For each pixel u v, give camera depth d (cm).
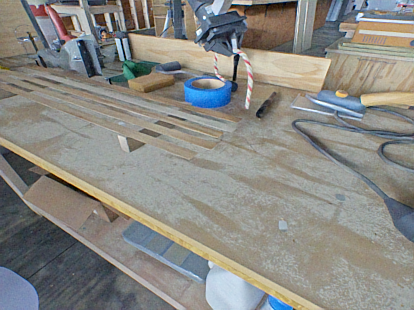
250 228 28.3
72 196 93.1
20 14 135.4
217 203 31.5
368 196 32.9
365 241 27.0
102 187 33.7
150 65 85.0
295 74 65.8
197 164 38.4
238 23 50.2
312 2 410.3
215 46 50.9
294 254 25.6
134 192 33.0
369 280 23.4
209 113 45.9
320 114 54.2
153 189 33.5
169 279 81.1
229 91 56.3
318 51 449.4
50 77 62.6
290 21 485.8
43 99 50.5
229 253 25.6
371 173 37.0
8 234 112.6
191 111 51.3
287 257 25.3
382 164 39.0
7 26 132.4
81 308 87.2
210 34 47.2
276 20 425.1
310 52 441.6
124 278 96.3
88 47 69.0
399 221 27.0
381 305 21.5
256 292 60.2
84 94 53.1
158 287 78.9
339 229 28.3
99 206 92.4
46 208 92.4
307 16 408.5
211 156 40.2
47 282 94.7
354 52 142.7
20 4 134.1
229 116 44.9
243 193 33.1
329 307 21.4
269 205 31.3
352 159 40.0
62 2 327.0
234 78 72.0
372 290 22.6
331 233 27.8
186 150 35.4
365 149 42.5
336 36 594.1
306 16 404.1
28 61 88.5
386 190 33.9
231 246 26.3
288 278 23.4
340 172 37.1
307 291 22.5
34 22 143.4
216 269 64.5
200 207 30.9
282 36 483.9
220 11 46.9
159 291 79.5
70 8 349.2
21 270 98.5
